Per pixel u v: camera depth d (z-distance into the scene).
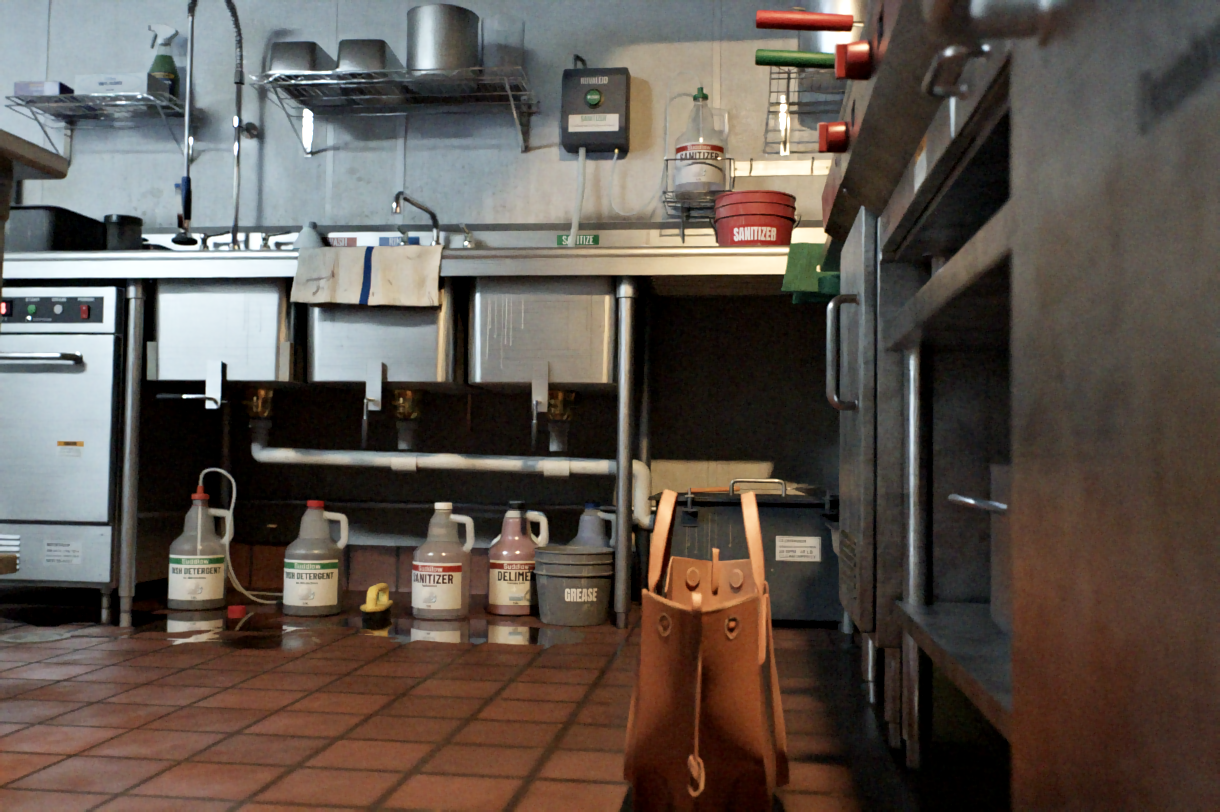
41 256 3.014
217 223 3.692
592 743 1.684
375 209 3.628
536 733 1.740
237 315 3.006
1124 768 0.480
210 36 3.725
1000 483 1.304
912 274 1.665
